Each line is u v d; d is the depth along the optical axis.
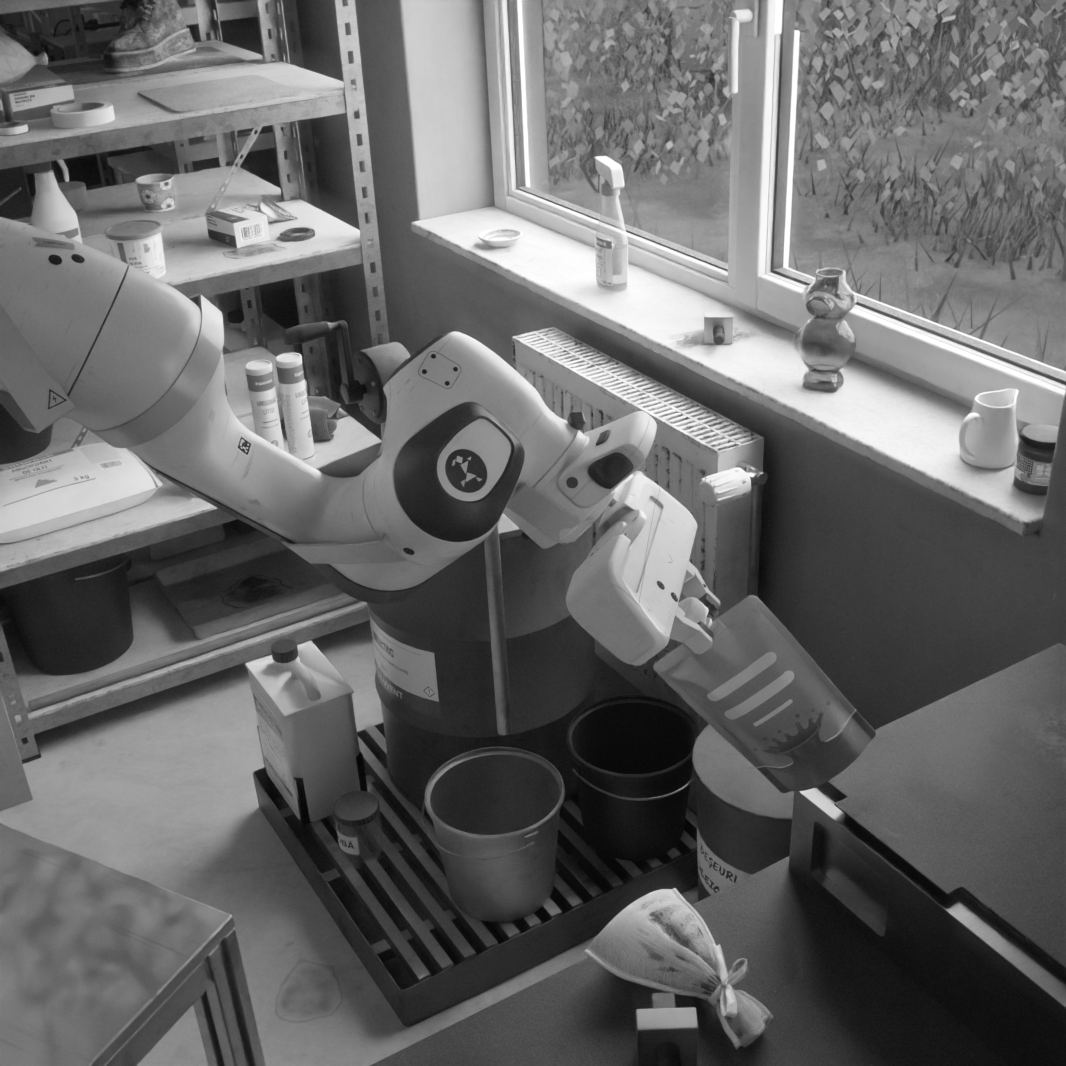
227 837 2.442
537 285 2.645
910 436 1.963
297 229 2.645
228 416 0.960
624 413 2.311
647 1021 1.081
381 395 1.982
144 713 2.788
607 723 2.292
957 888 1.111
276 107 2.378
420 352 0.978
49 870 1.309
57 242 0.833
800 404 2.079
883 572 2.035
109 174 4.015
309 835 2.433
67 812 2.520
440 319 3.142
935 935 1.124
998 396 1.874
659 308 2.489
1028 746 1.269
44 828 2.482
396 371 0.986
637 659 0.982
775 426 2.159
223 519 2.668
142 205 2.893
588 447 1.008
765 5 2.142
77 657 2.726
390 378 0.989
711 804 1.889
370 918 2.160
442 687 2.182
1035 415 1.915
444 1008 2.066
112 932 1.233
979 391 1.994
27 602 2.641
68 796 2.561
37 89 2.304
